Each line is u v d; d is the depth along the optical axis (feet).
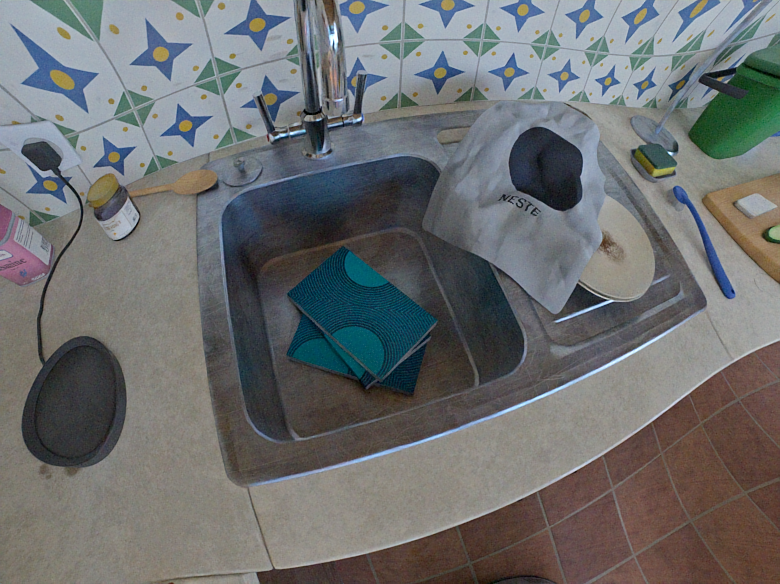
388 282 2.057
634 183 1.941
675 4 1.748
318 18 0.791
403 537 1.136
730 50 2.180
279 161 1.904
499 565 3.450
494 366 1.779
